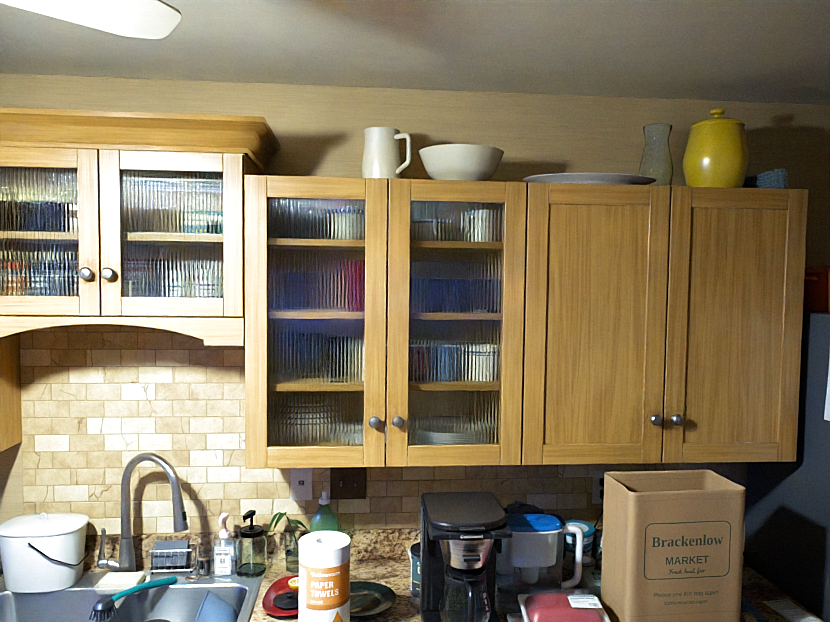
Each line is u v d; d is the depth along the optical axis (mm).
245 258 1785
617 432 1914
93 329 2092
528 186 1844
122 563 2022
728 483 1784
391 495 2208
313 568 1590
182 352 2121
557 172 2204
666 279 1894
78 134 1727
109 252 1752
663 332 1902
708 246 1906
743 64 1861
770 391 1949
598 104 2203
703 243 1905
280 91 2109
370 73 1986
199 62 1903
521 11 1512
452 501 1765
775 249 1925
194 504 2151
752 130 2256
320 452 1833
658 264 1889
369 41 1716
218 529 2163
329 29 1637
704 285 1912
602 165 2216
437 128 2160
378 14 1539
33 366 2084
